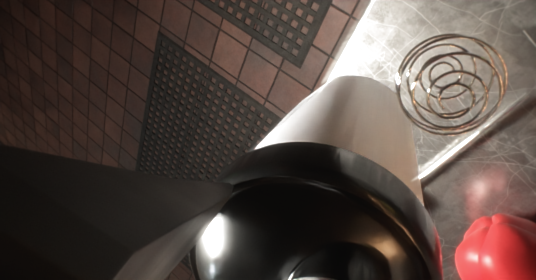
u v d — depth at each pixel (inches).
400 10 11.06
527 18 9.50
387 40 11.63
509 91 10.40
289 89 57.70
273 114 61.30
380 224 3.98
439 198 12.91
